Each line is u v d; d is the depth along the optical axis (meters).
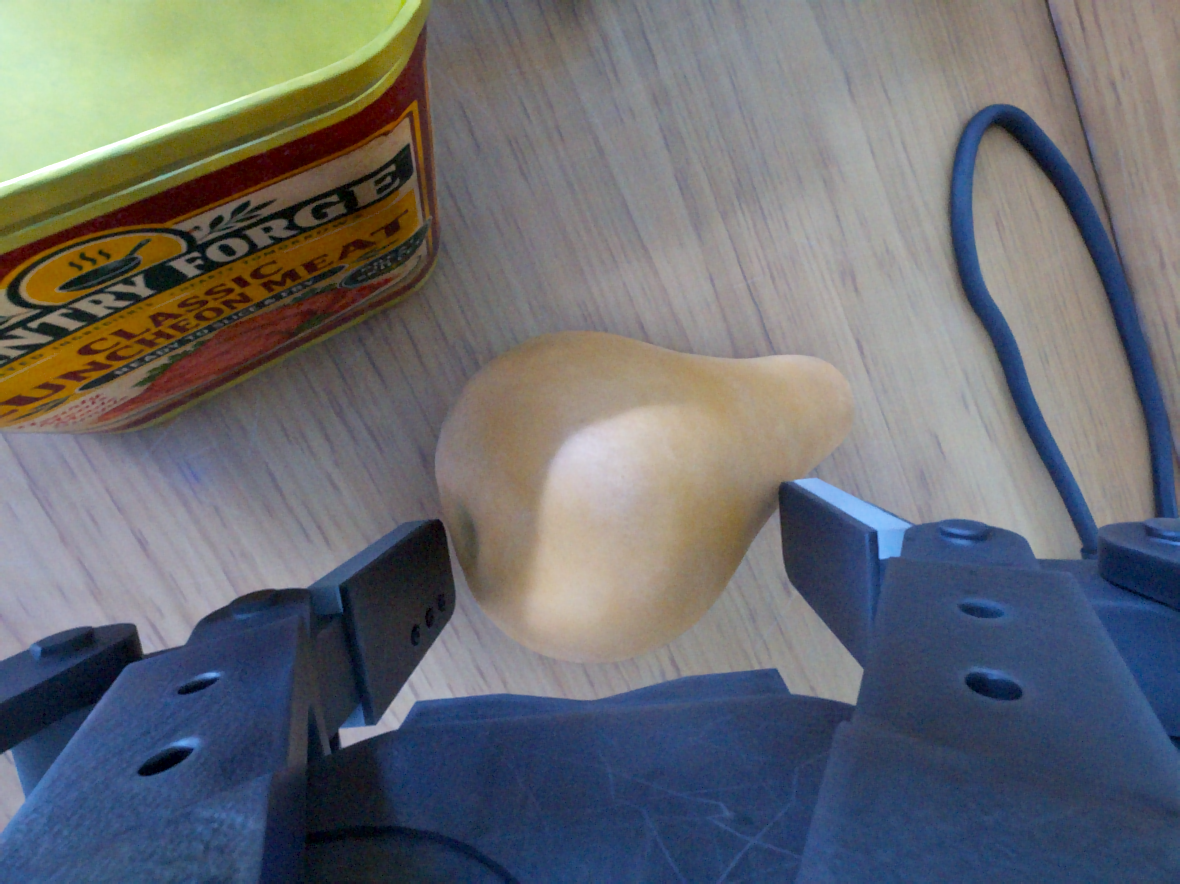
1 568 0.103
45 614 0.105
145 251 0.056
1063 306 0.200
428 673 0.128
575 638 0.080
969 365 0.185
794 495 0.093
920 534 0.061
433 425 0.128
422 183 0.083
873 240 0.171
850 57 0.168
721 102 0.153
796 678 0.162
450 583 0.106
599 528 0.073
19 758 0.052
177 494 0.111
